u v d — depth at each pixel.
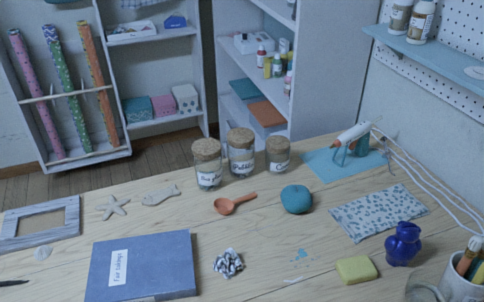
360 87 1.332
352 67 1.267
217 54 2.023
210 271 0.855
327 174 1.108
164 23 1.996
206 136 2.422
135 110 2.167
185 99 2.227
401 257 0.815
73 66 2.078
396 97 1.205
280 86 1.514
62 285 0.834
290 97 1.269
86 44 1.892
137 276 0.813
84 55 2.065
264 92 1.497
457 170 1.042
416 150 1.174
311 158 1.169
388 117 1.263
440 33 0.967
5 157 2.242
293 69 1.201
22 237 0.924
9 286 0.835
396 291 0.806
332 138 1.257
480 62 0.871
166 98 2.285
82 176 2.309
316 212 0.992
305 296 0.801
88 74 2.132
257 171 1.130
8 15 1.834
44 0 1.790
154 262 0.841
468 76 0.816
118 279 0.808
